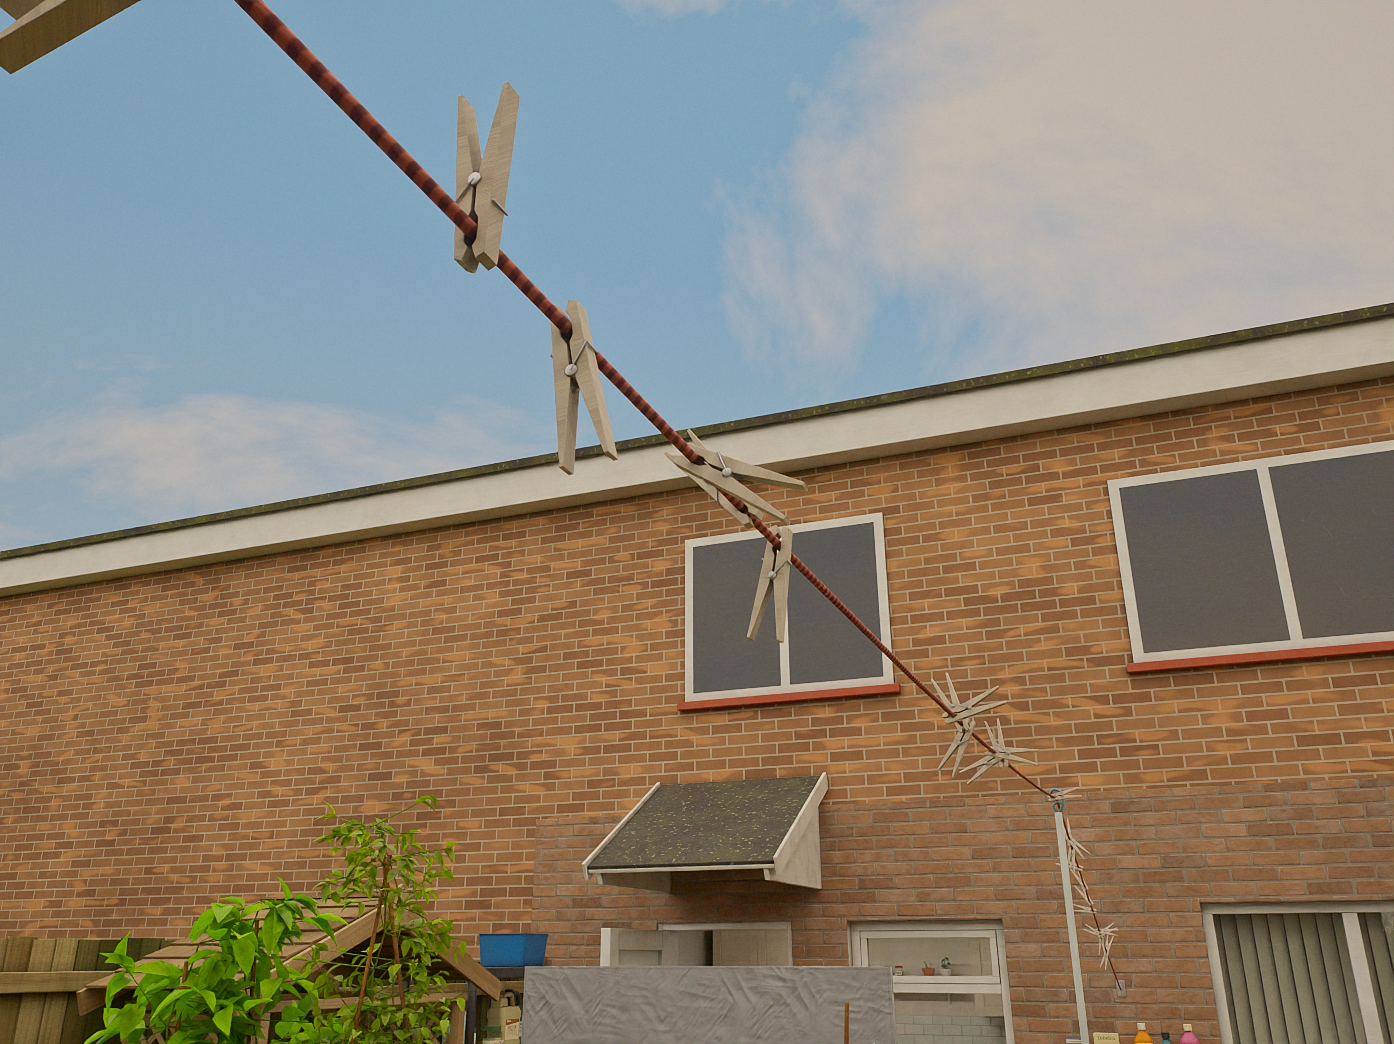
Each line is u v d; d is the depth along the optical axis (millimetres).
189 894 8588
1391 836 5828
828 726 7144
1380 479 6391
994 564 7089
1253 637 6365
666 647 7762
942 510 7338
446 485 8716
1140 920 6130
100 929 8798
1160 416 7006
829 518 7623
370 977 2808
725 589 7713
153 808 9004
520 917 7502
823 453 7577
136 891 8790
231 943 2834
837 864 6839
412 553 8877
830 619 7353
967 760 6753
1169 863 6168
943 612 7110
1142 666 6500
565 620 8141
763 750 7253
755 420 7792
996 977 6378
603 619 8024
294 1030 3037
